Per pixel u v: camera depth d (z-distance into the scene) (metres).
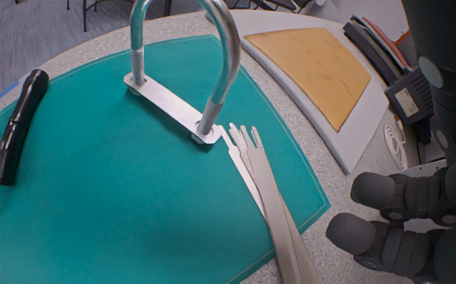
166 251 0.149
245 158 0.182
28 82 0.121
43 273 0.116
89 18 1.132
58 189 0.136
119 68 0.177
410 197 0.056
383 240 0.063
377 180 0.071
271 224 0.170
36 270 0.114
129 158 0.159
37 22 0.993
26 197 0.125
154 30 0.206
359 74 0.317
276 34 0.252
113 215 0.144
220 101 0.119
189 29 0.221
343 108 0.243
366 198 0.075
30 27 0.961
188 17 0.231
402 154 0.306
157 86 0.161
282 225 0.173
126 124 0.165
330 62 0.280
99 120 0.159
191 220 0.160
